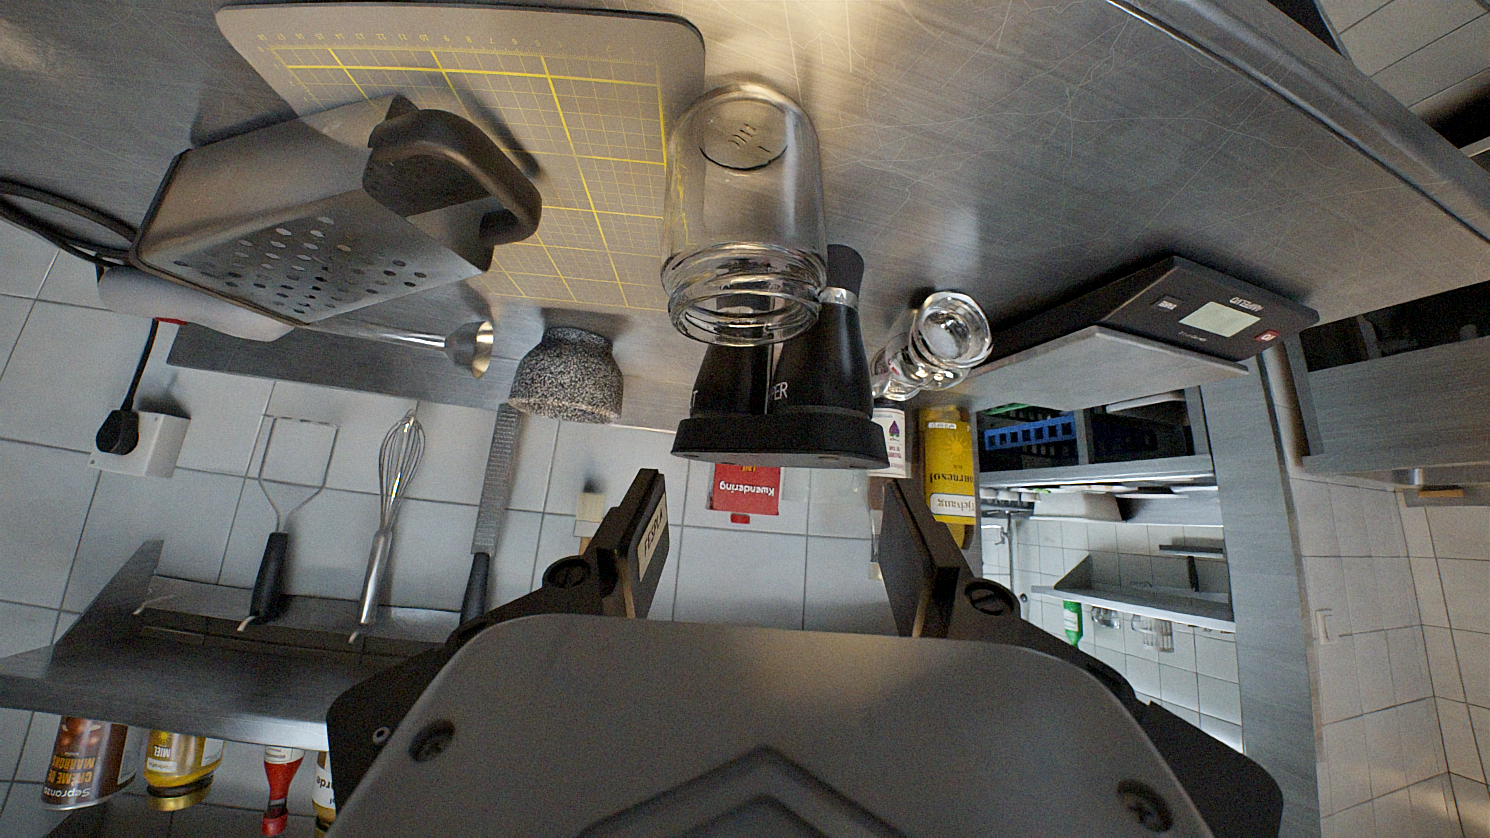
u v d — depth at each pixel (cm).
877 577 63.0
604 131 22.2
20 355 50.2
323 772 41.3
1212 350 33.7
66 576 46.5
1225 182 21.0
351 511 57.5
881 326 43.3
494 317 50.0
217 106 21.4
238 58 18.5
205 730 36.4
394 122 18.9
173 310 41.6
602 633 6.6
